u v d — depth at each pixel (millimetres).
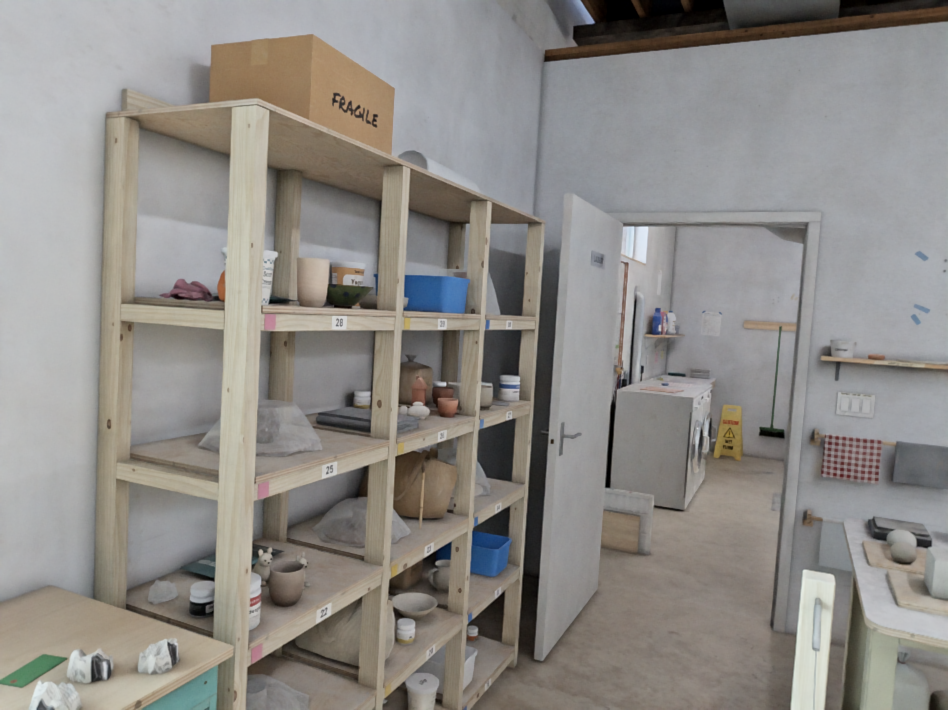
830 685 3083
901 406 3345
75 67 1502
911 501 3340
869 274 3383
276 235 2102
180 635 1348
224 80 1715
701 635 3502
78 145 1522
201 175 1837
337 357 2447
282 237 2093
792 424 3537
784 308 8148
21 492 1469
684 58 3712
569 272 3042
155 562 1800
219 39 1855
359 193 2451
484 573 2901
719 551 4809
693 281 8566
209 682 1309
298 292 1700
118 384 1584
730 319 8401
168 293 1647
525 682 2961
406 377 2663
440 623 2443
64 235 1510
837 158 3425
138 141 1581
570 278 3062
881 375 3375
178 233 1784
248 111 1400
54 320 1504
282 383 2110
